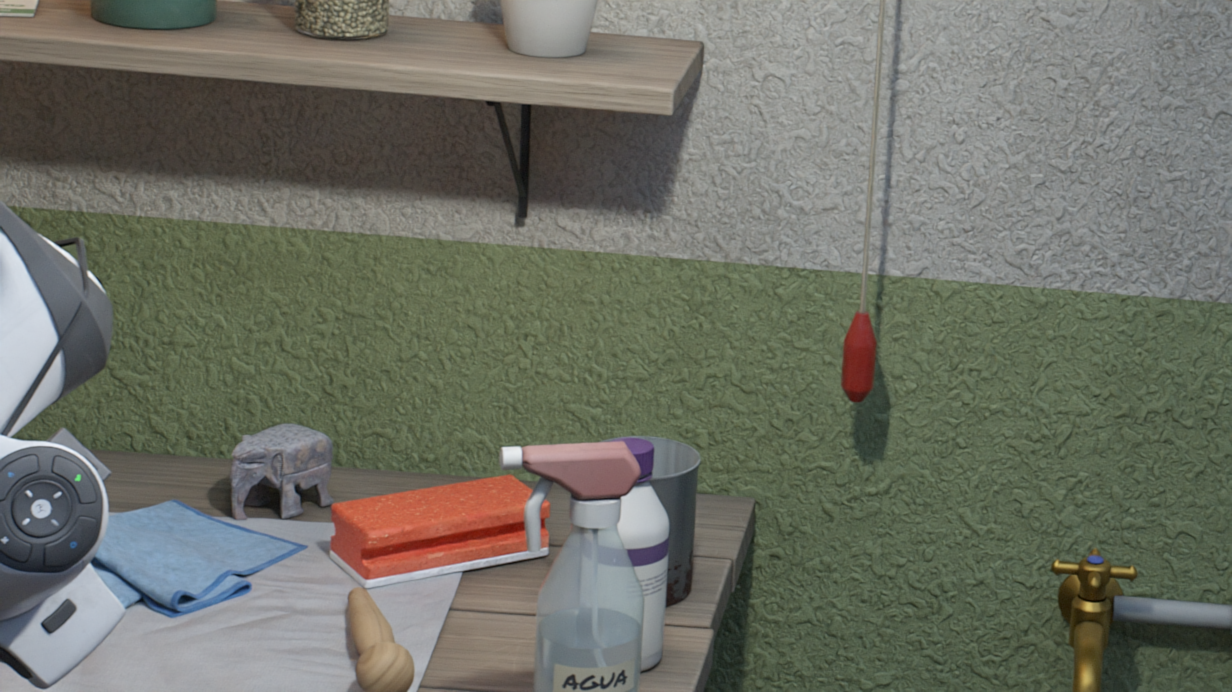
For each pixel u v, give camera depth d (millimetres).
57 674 1815
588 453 2036
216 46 2286
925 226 2490
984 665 2591
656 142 2475
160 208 2495
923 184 2481
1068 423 2533
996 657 2589
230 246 2503
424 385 2532
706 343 2519
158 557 2288
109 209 2496
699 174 2481
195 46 2281
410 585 2309
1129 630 2581
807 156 2476
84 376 1775
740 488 2552
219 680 2131
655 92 2276
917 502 2554
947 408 2531
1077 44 2448
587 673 2052
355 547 2304
